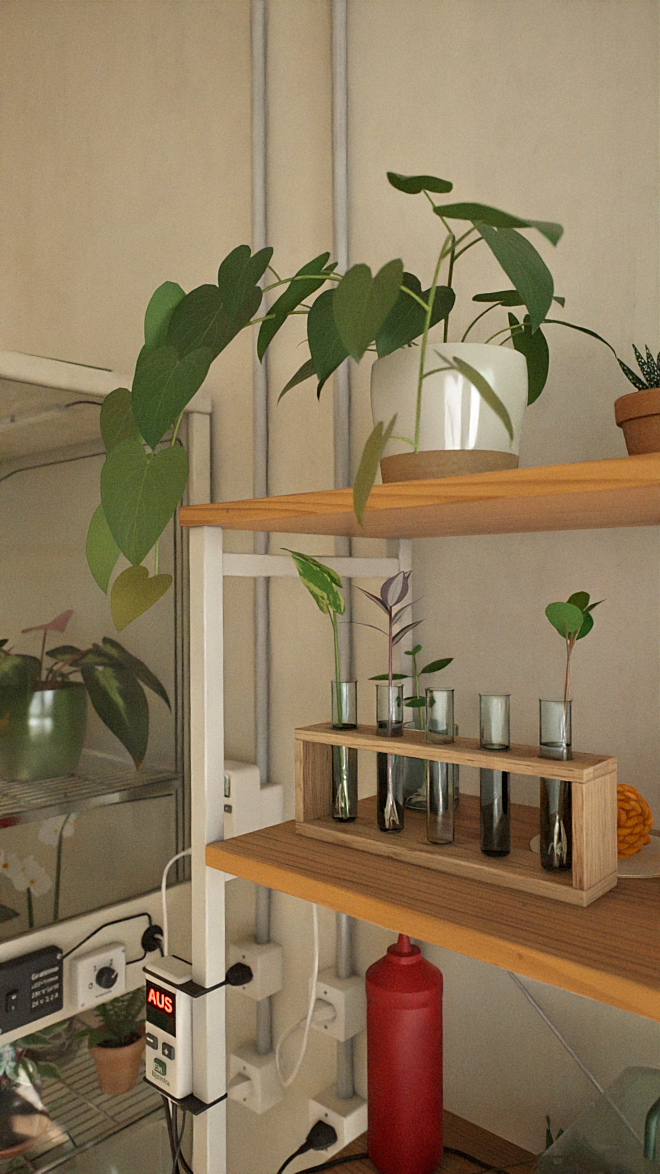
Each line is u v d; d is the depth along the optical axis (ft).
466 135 3.071
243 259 2.161
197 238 4.126
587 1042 2.765
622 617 2.680
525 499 1.769
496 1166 2.775
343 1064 3.411
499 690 2.985
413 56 3.232
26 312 5.280
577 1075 2.790
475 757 2.121
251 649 3.870
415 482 1.893
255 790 3.586
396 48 3.288
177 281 4.235
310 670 3.615
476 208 1.490
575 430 2.787
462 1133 2.944
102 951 3.494
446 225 1.887
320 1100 3.404
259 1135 3.845
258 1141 3.849
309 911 3.624
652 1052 2.620
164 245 4.308
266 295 3.794
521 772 2.038
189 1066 2.490
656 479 1.526
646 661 2.629
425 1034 2.712
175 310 2.311
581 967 1.646
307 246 3.619
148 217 4.400
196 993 2.412
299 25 3.647
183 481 2.008
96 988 3.448
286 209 3.705
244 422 3.897
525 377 2.350
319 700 3.580
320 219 3.566
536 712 2.887
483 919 1.875
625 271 2.670
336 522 2.367
